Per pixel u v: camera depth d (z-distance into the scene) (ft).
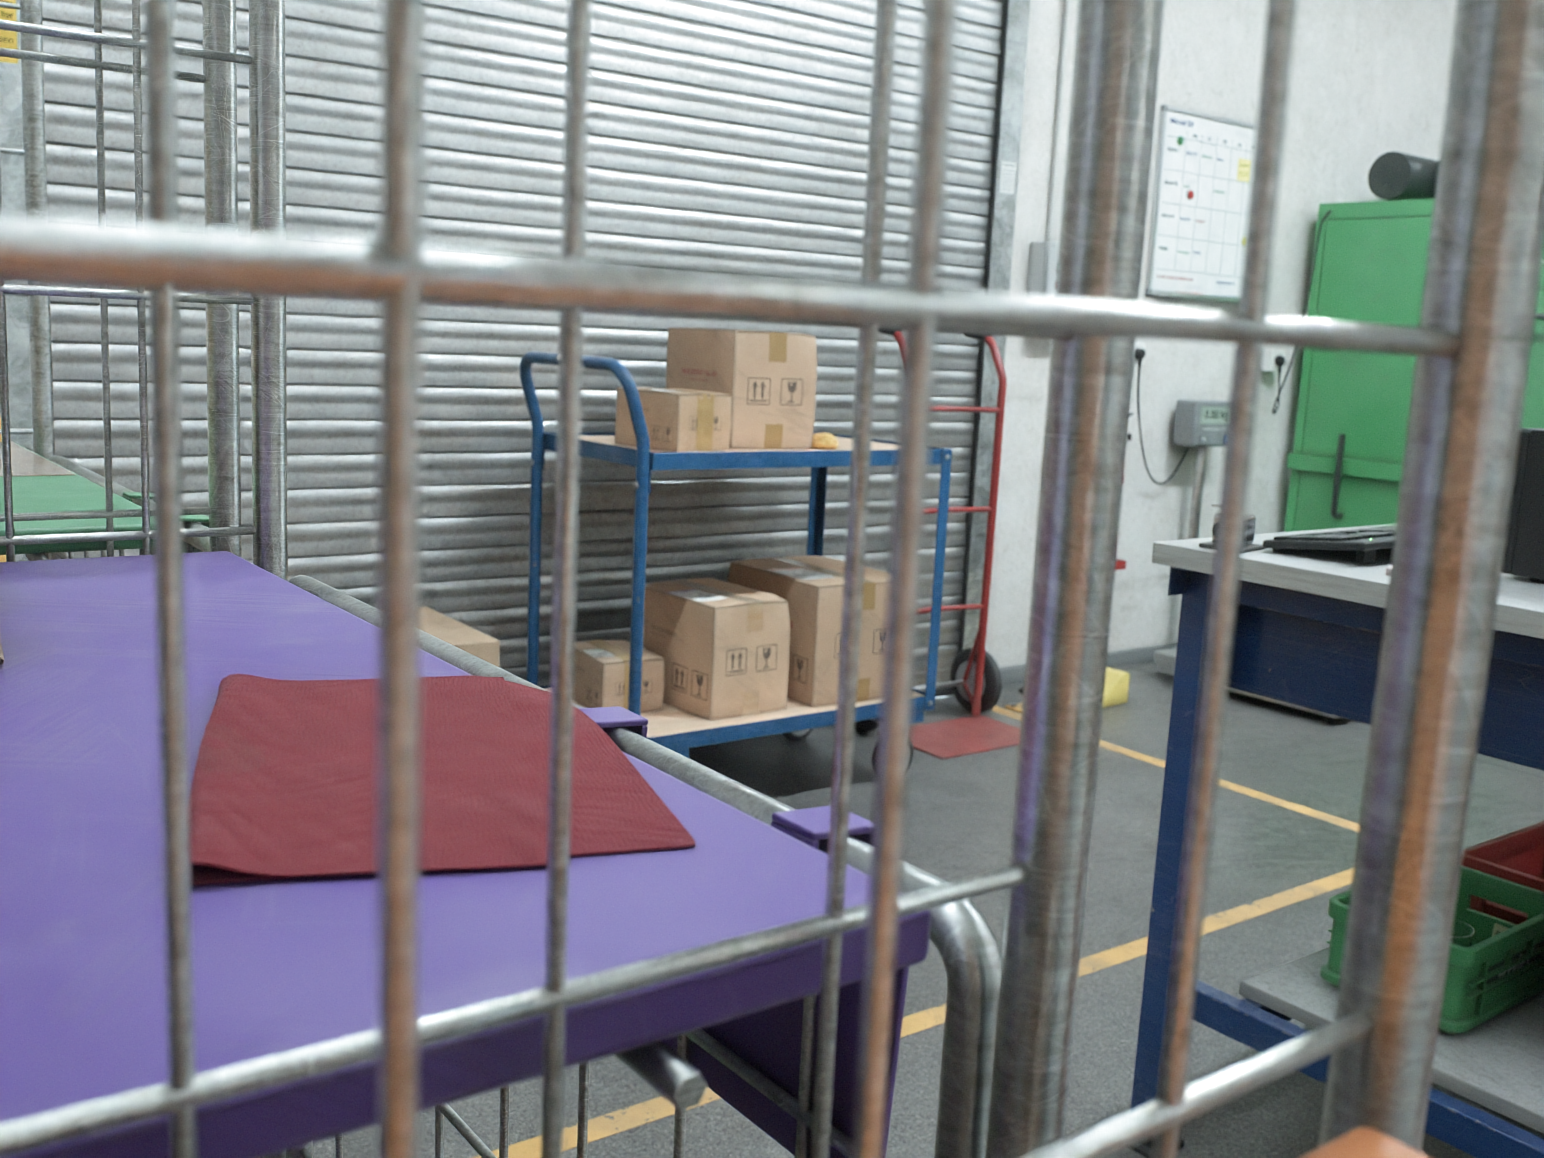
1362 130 17.839
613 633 12.220
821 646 11.257
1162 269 15.924
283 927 1.193
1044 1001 1.317
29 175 5.008
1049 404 1.259
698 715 10.879
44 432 5.163
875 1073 0.733
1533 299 0.954
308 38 9.926
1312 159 17.315
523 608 11.676
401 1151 0.574
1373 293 16.705
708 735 10.495
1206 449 16.514
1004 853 10.344
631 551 12.194
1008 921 1.336
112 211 9.360
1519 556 5.523
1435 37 18.483
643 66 11.513
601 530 11.984
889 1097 1.583
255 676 1.946
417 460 0.532
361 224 10.360
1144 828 11.032
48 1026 1.008
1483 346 0.950
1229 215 16.476
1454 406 0.961
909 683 0.700
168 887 0.842
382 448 0.530
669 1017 1.146
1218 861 10.386
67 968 1.098
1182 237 16.041
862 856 1.539
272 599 2.542
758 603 10.883
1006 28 13.685
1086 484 1.238
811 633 11.253
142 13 9.275
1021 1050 1.330
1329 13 17.059
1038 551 1.278
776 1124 1.742
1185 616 6.213
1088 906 9.432
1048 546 1.263
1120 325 0.749
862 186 13.048
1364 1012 1.040
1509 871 6.678
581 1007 1.095
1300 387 17.552
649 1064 1.142
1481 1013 5.901
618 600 12.210
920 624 14.395
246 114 9.761
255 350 3.034
